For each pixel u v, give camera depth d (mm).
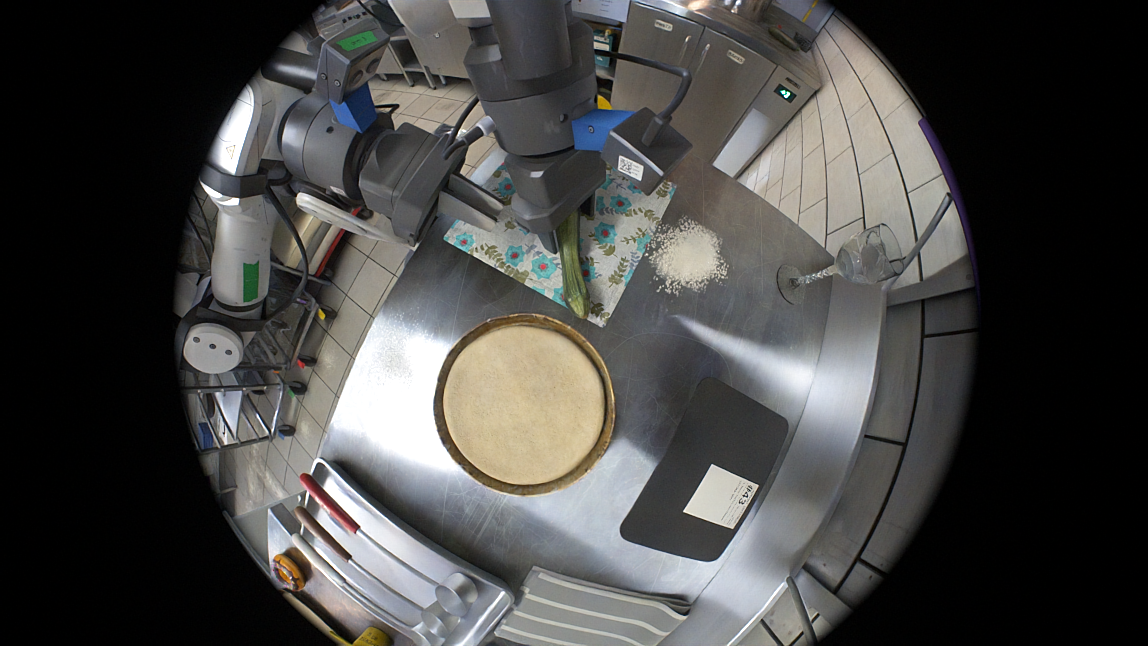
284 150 92
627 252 301
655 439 266
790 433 270
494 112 119
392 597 199
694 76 740
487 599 214
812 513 175
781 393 279
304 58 70
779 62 502
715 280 301
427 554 222
